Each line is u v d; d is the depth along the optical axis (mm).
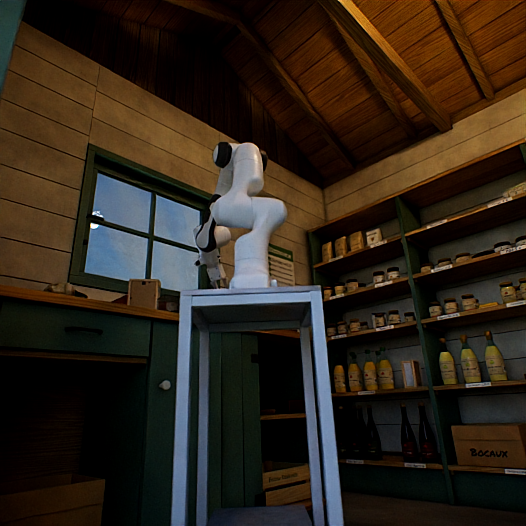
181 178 2549
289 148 3572
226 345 1727
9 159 1832
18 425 1553
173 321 1567
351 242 3074
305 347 1360
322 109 3327
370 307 3120
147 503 1304
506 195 2323
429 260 2865
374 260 3094
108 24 2488
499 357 2158
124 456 1425
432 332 2547
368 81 3051
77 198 2011
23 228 1788
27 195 1842
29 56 2050
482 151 2773
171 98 2693
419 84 2651
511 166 2513
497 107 2769
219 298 1062
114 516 1381
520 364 2323
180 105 2736
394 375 2853
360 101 3184
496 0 2468
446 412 2358
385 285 2705
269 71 3229
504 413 2324
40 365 1402
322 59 3029
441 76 2876
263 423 2362
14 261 1724
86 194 2039
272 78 3254
